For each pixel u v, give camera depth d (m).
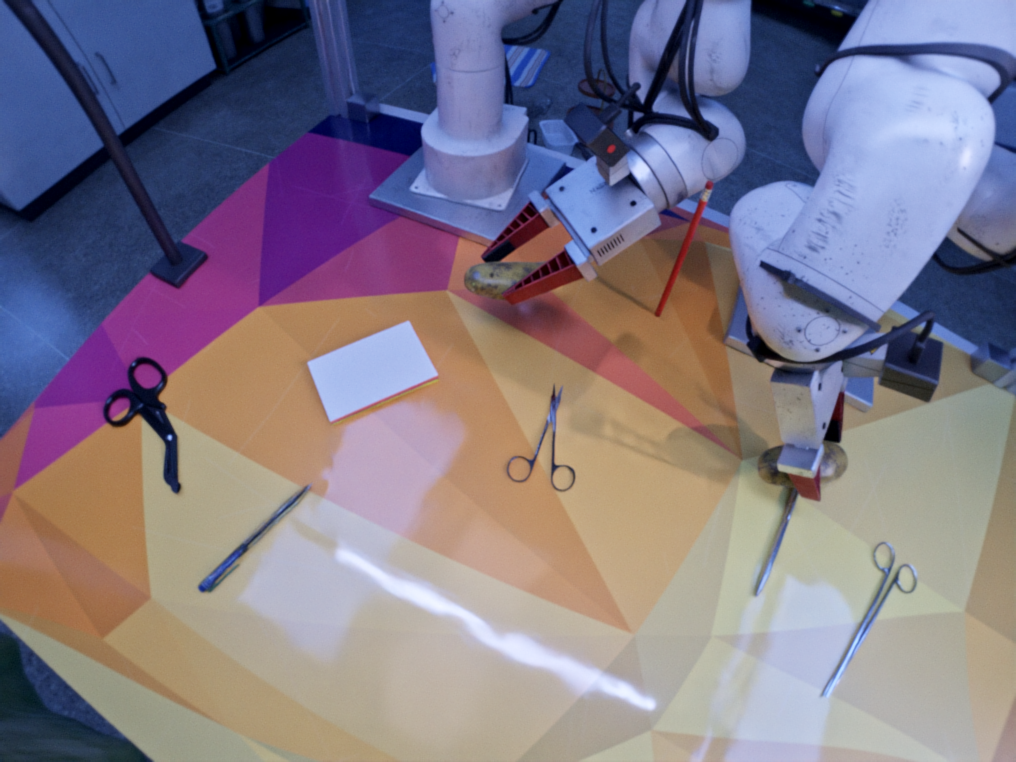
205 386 0.526
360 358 0.538
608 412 0.525
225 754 0.347
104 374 0.530
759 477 0.492
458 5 0.448
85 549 0.426
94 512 0.446
